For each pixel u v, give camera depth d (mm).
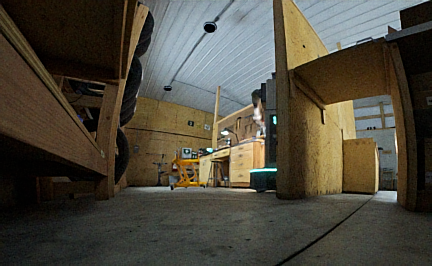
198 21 2093
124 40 446
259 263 189
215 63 3572
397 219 393
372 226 337
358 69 738
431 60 458
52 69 378
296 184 1036
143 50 1104
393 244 214
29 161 384
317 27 2220
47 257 110
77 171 578
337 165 1728
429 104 463
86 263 126
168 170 5927
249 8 1895
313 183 1234
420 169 574
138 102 4628
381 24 1736
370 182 1674
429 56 441
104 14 294
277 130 1023
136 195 1128
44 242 140
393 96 721
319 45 1411
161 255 188
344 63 717
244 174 2909
